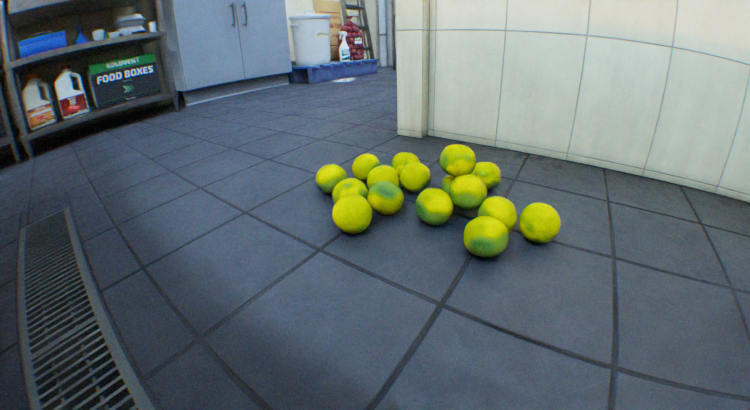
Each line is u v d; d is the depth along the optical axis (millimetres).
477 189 464
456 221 501
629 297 323
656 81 560
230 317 319
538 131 761
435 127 926
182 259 408
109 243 430
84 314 287
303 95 1776
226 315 320
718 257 362
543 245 433
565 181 633
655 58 544
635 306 309
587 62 633
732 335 233
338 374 261
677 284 328
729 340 229
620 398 212
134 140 1046
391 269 398
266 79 2184
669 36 508
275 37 2084
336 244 449
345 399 238
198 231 476
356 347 289
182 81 1634
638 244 417
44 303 286
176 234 466
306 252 432
